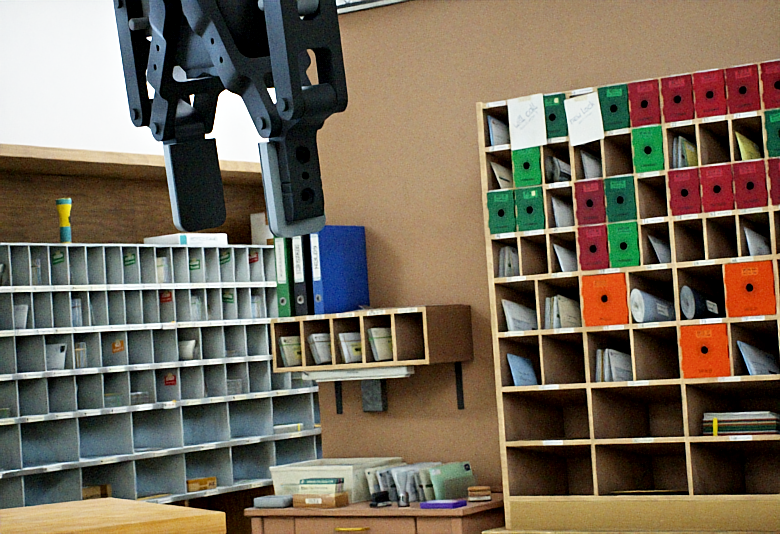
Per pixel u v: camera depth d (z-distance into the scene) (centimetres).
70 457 667.0
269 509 559.9
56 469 653.5
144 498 699.9
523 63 562.6
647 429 533.3
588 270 505.1
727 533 475.2
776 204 472.8
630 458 522.2
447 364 578.8
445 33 579.1
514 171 518.1
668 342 516.6
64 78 714.4
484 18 570.7
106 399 683.3
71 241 725.5
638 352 499.5
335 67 65.1
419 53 584.8
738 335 485.3
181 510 282.8
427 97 583.1
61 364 666.2
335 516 548.1
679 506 489.1
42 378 654.4
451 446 577.9
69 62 717.5
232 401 776.5
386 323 575.5
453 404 577.5
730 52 523.1
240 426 774.0
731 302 480.0
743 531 477.2
